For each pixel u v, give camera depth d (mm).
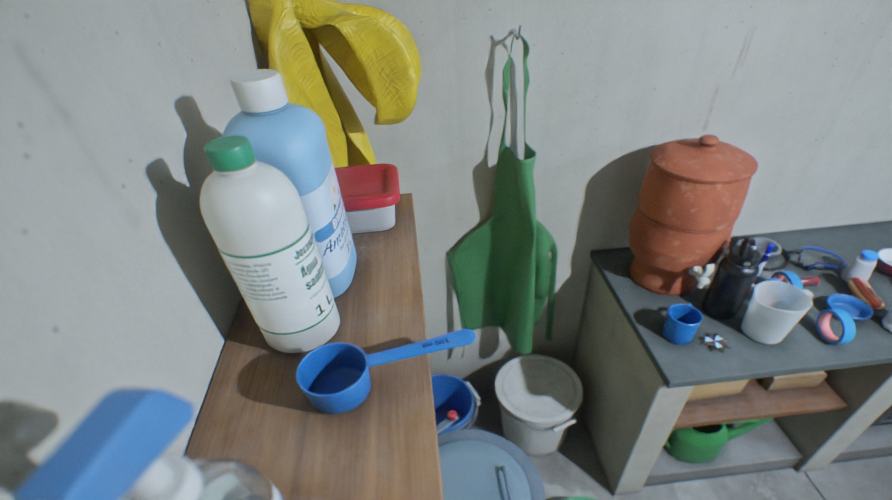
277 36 764
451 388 1900
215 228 410
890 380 1341
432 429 442
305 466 419
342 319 566
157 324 422
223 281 568
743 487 1717
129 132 417
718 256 1284
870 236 1576
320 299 498
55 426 299
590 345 1754
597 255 1573
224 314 560
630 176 1415
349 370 498
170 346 439
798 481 1723
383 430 444
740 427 1692
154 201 442
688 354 1221
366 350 525
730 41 1174
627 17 1111
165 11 509
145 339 402
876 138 1413
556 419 1619
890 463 1758
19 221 292
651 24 1127
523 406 1675
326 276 516
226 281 576
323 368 490
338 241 562
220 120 620
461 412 1961
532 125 1271
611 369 1569
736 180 1106
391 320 560
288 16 761
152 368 407
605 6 1090
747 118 1323
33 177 306
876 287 1381
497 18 1084
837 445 1611
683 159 1154
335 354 487
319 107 888
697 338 1263
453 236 1501
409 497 392
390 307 578
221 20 667
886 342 1218
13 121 296
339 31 820
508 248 1485
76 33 364
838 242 1560
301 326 496
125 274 387
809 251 1530
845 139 1404
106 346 354
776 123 1344
